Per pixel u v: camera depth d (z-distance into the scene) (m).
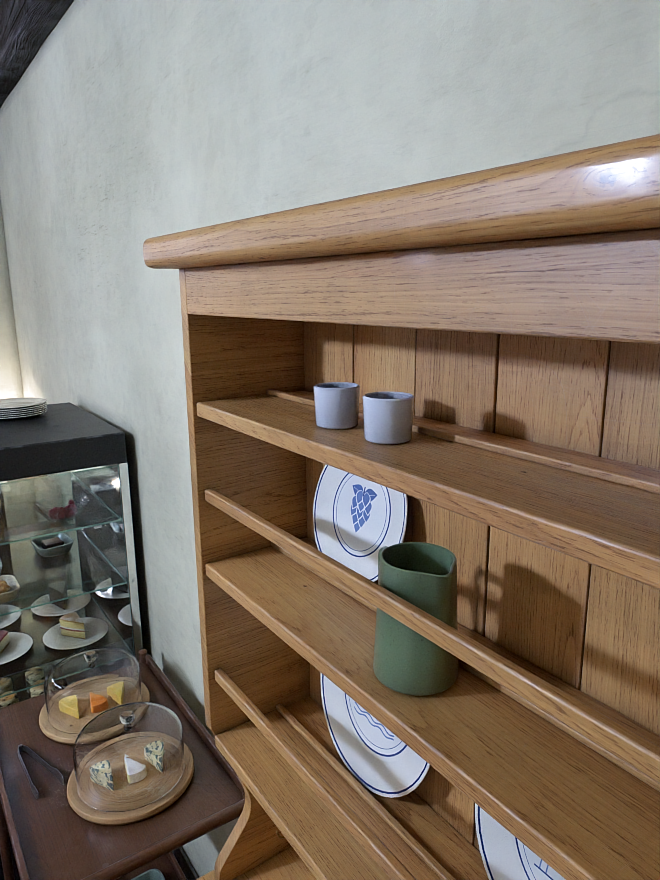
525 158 0.658
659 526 0.414
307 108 0.955
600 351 0.575
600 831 0.474
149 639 2.024
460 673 0.671
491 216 0.376
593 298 0.373
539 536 0.434
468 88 0.705
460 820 0.823
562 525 0.419
